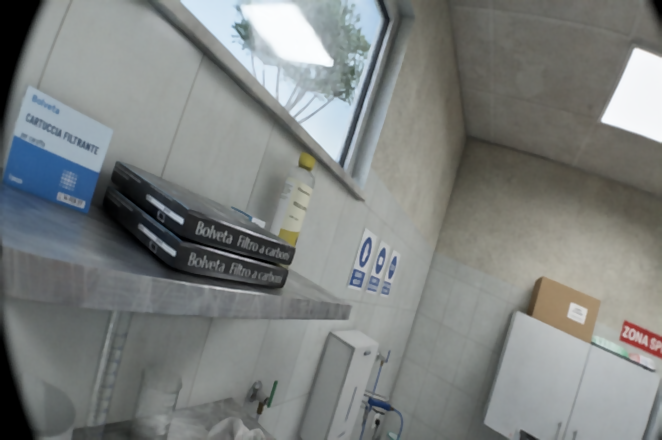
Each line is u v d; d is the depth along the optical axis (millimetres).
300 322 968
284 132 706
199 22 450
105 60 374
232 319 707
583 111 1592
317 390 1142
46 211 266
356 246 1186
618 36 1095
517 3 1239
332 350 1144
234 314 368
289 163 746
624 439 1487
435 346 2334
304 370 1068
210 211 351
